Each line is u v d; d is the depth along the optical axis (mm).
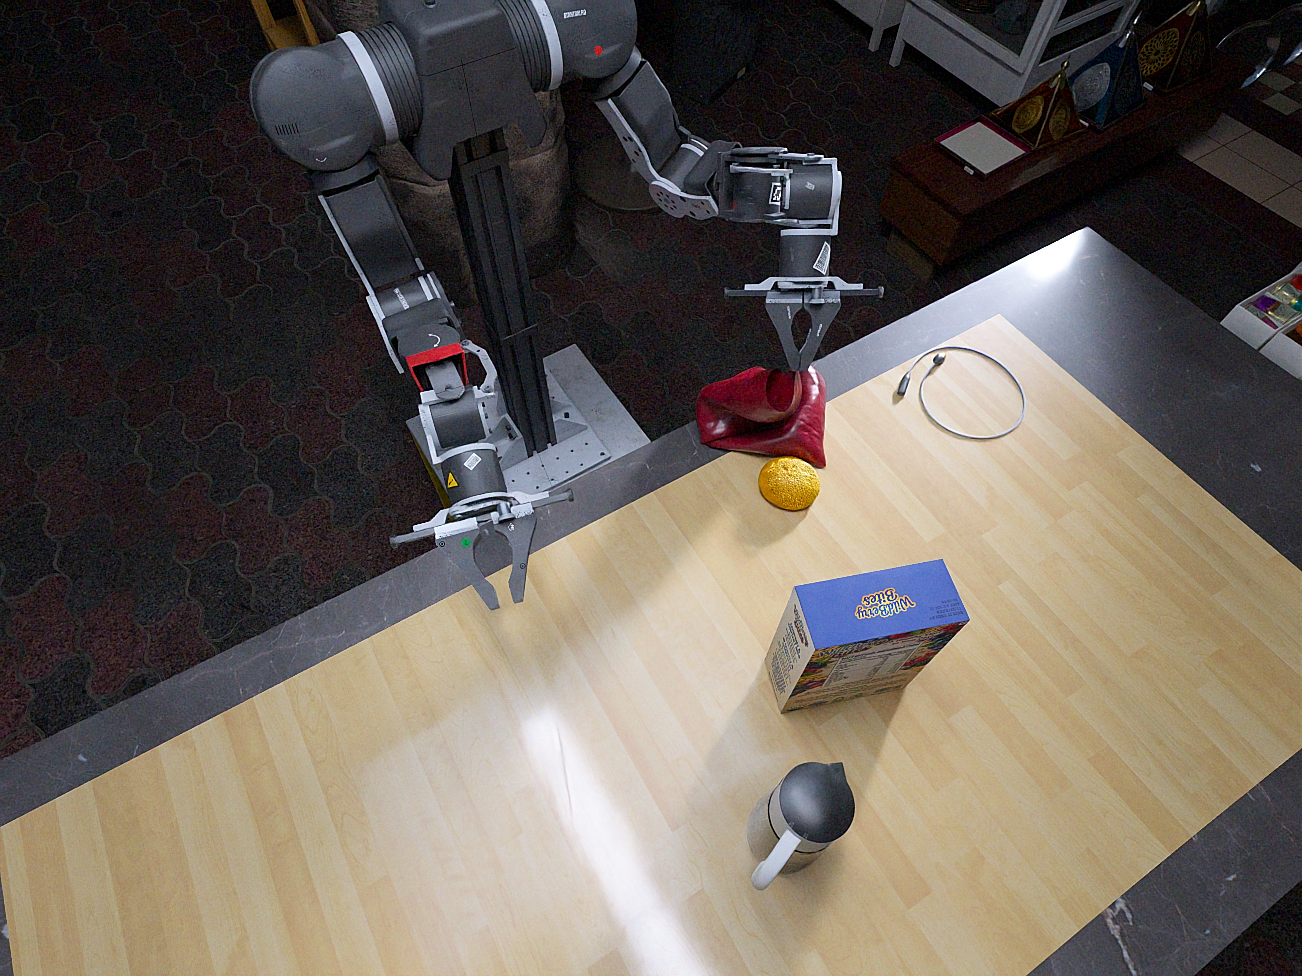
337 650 856
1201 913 735
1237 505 967
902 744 807
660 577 903
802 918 724
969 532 940
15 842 754
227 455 1963
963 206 2040
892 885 739
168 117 2683
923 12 2691
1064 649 864
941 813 773
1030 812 775
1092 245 1211
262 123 731
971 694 836
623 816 767
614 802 774
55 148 2579
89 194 2470
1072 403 1046
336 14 1573
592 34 834
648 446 1004
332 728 809
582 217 2452
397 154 1825
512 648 856
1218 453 1008
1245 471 994
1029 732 816
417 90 773
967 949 714
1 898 732
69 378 2084
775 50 2957
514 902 728
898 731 814
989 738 812
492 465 751
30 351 2132
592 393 1478
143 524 1857
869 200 2511
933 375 1069
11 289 2249
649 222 2444
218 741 802
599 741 805
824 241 852
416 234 2033
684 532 935
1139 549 931
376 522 1866
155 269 2302
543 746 802
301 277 2296
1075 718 824
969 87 2839
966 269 2349
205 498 1897
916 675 798
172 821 763
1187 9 2221
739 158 888
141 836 756
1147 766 800
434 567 910
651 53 2935
